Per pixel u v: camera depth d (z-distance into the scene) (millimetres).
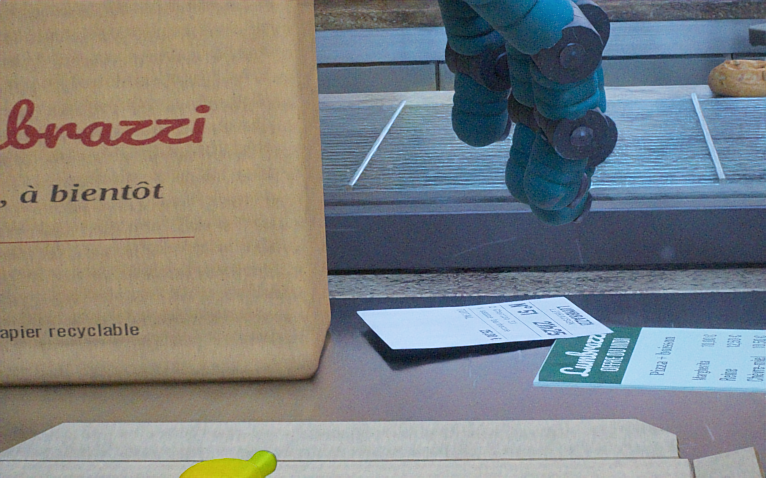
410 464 774
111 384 913
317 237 952
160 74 876
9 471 785
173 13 869
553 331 967
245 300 901
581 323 981
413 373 911
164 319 905
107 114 882
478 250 1096
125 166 888
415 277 1100
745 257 1080
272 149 881
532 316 997
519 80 423
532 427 792
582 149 381
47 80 880
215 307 902
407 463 776
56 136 886
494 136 447
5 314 908
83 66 877
